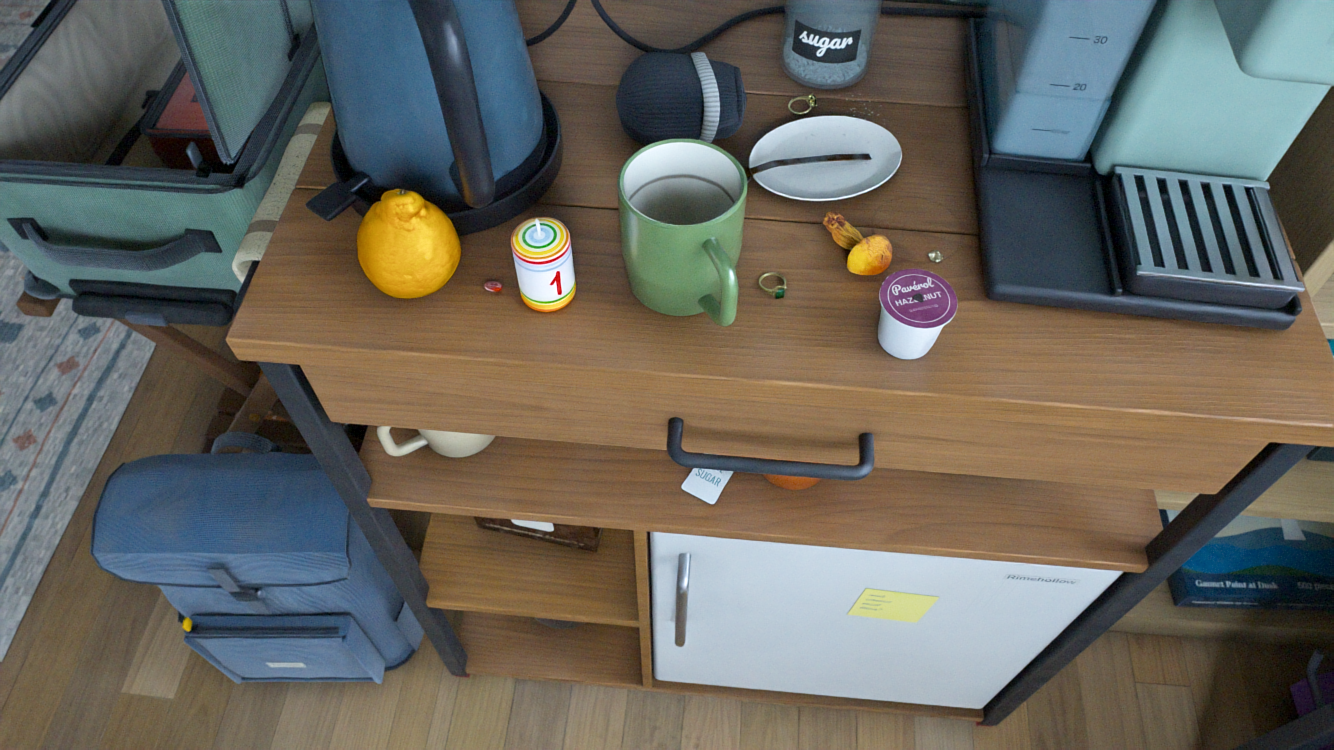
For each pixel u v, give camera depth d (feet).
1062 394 2.033
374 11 1.864
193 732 4.323
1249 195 2.198
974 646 3.413
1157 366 2.076
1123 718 4.368
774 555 2.913
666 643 3.699
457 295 2.188
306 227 2.312
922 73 2.660
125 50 3.957
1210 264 2.047
